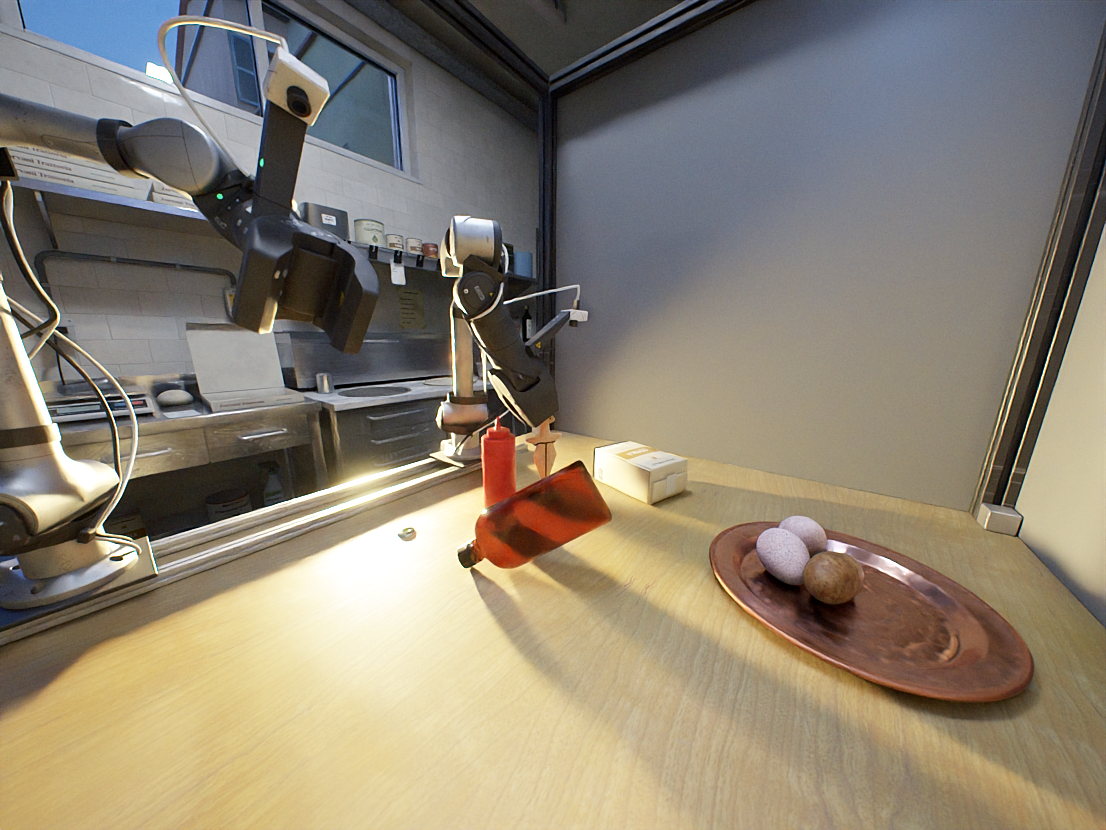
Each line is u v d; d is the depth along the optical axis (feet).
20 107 1.044
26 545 1.180
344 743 0.903
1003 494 1.955
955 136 1.910
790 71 2.281
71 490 1.302
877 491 2.383
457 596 1.429
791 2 2.217
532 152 10.243
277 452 6.197
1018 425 1.888
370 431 5.078
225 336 4.863
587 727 0.945
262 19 5.593
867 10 2.024
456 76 7.997
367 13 6.405
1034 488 1.791
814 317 2.432
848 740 0.911
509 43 2.795
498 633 1.250
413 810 0.774
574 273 3.539
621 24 7.114
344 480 4.894
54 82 4.075
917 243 2.071
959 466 2.122
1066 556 1.500
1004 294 1.902
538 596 1.431
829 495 2.363
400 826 0.747
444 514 2.096
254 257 0.789
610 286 3.325
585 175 3.285
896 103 2.022
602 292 3.386
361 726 0.944
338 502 2.241
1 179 1.115
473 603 1.392
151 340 5.000
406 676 1.087
